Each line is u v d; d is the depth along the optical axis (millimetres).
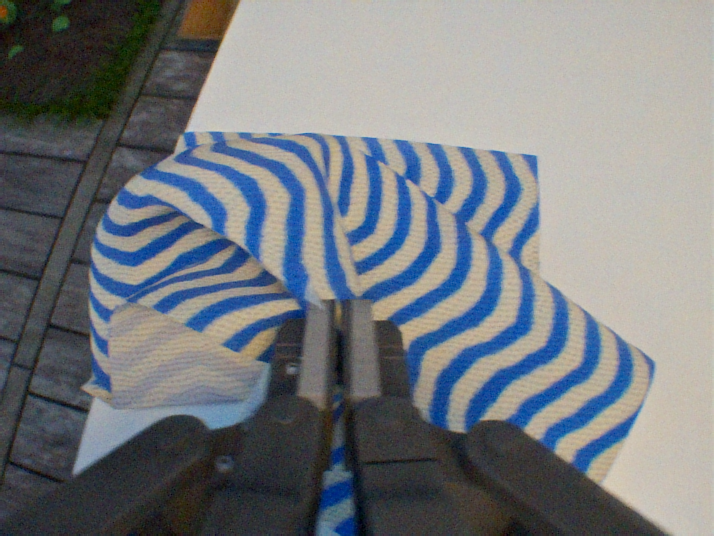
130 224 142
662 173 161
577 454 128
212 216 124
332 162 150
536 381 133
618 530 66
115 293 151
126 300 130
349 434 97
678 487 130
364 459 78
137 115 1242
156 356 147
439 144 169
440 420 133
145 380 146
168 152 1216
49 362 1050
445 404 134
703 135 165
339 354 117
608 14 185
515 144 168
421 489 73
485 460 78
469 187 162
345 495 135
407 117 174
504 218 158
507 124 171
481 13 188
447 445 87
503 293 139
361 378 97
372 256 151
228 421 146
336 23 191
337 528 133
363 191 155
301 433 82
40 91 1304
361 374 98
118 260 149
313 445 80
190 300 127
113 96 1232
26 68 1341
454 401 134
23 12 1413
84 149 1223
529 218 157
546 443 129
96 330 154
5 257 1142
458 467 83
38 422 1008
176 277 136
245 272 143
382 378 103
